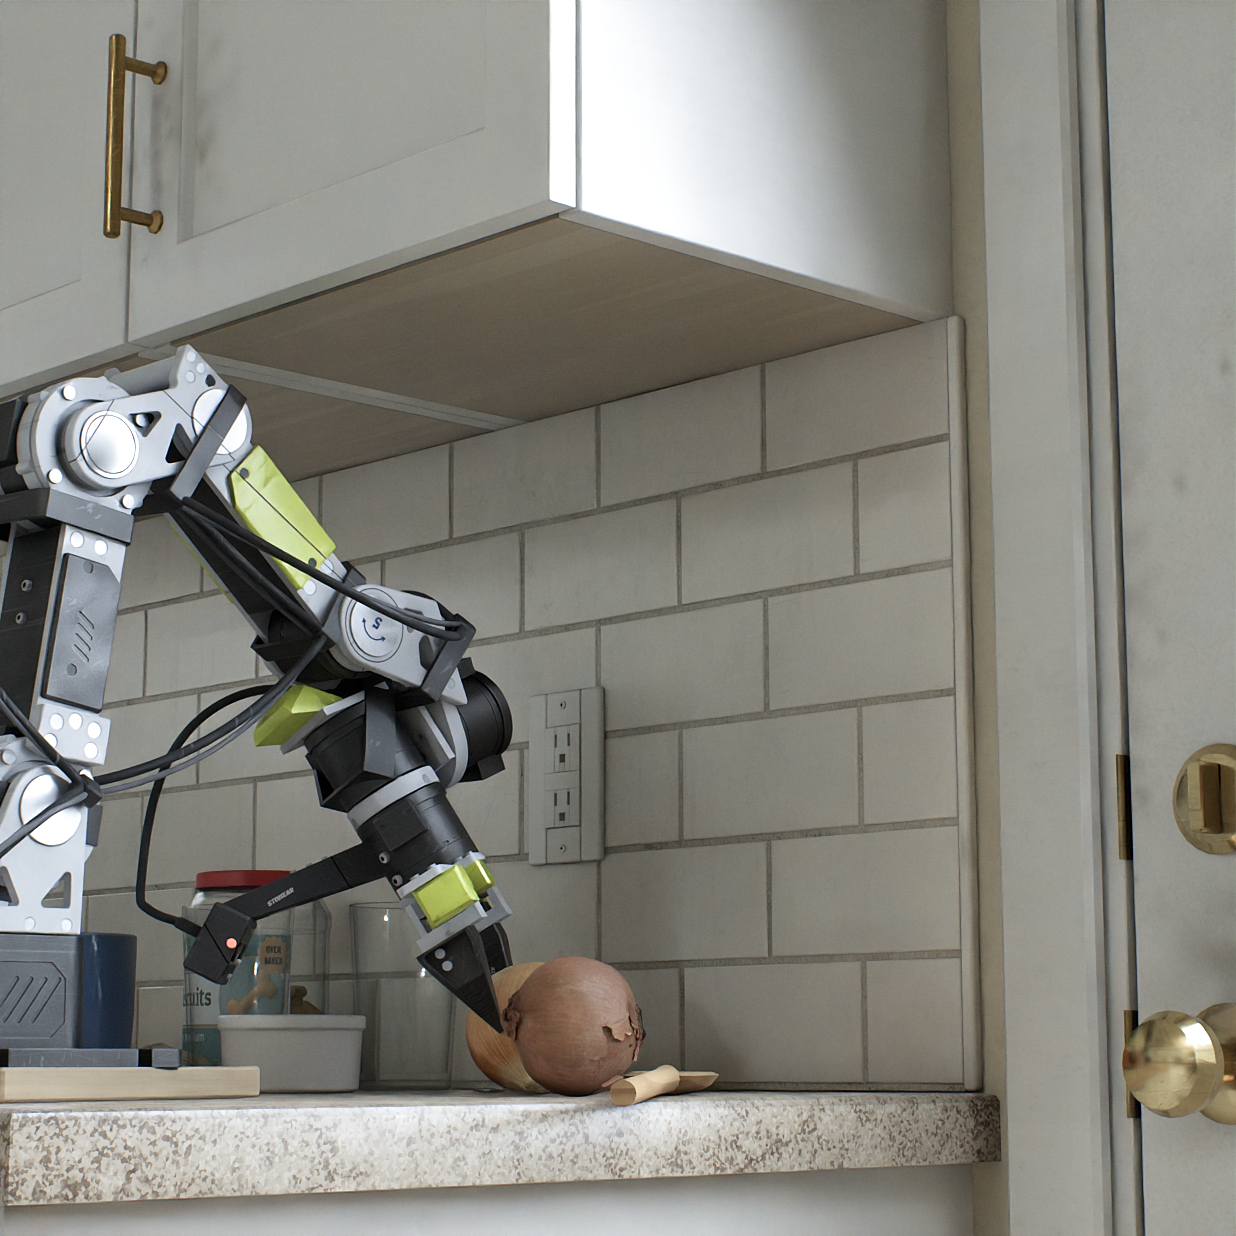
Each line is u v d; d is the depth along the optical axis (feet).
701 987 5.570
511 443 6.188
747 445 5.642
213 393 4.872
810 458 5.508
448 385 5.818
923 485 5.283
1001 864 5.017
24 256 5.860
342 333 5.398
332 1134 3.946
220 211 5.333
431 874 4.901
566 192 4.607
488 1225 4.216
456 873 4.899
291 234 5.106
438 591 6.320
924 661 5.233
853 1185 4.812
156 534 7.197
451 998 6.132
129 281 5.513
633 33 4.762
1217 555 4.816
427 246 4.839
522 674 6.075
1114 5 5.114
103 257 5.578
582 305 5.204
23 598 4.706
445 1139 4.092
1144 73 5.046
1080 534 4.974
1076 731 4.921
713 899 5.572
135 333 5.459
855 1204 4.809
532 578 6.086
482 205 4.704
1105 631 4.963
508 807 6.061
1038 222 5.112
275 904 5.113
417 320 5.305
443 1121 4.093
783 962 5.420
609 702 5.860
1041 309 5.084
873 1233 4.834
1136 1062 4.550
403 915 6.286
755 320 5.314
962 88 5.354
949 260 5.317
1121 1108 4.824
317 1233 3.987
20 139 5.927
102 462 4.685
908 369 5.343
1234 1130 4.663
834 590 5.422
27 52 5.947
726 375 5.709
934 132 5.332
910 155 5.270
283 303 5.200
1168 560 4.891
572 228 4.721
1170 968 4.794
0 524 4.818
